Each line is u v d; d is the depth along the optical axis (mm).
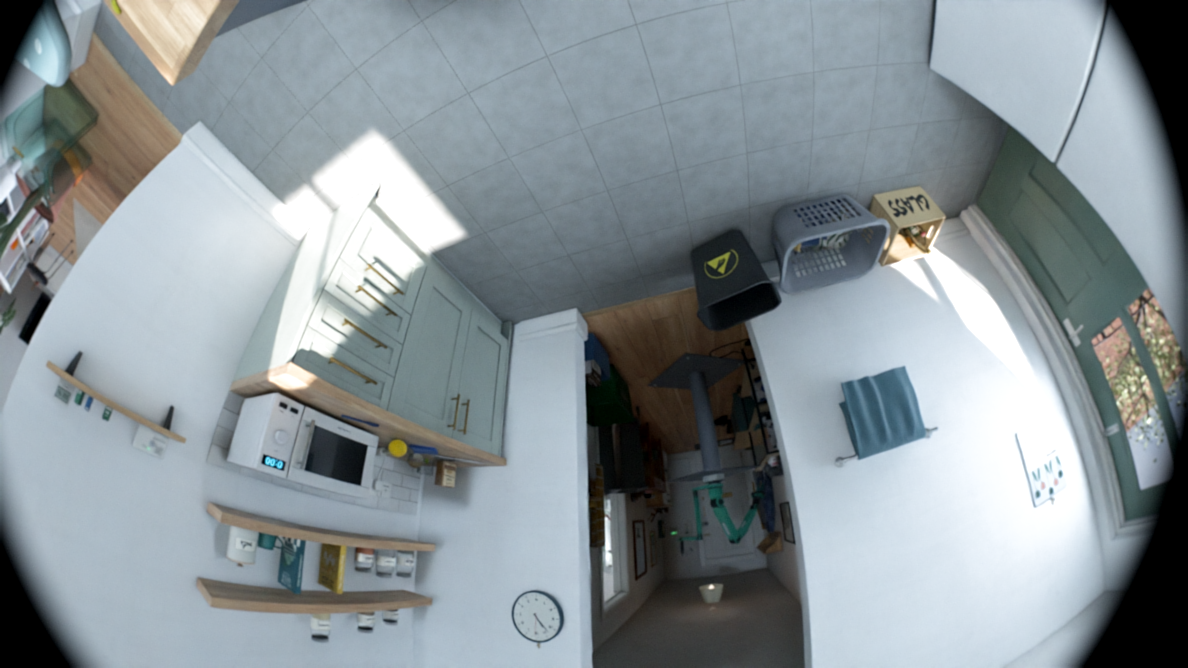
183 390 750
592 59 931
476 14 787
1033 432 655
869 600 753
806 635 833
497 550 1450
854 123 1011
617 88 1016
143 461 530
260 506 908
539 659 1076
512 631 1188
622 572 3066
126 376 543
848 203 1348
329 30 733
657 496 4460
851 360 1294
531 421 1788
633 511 3808
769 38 813
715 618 2369
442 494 1730
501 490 1627
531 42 879
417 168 1245
